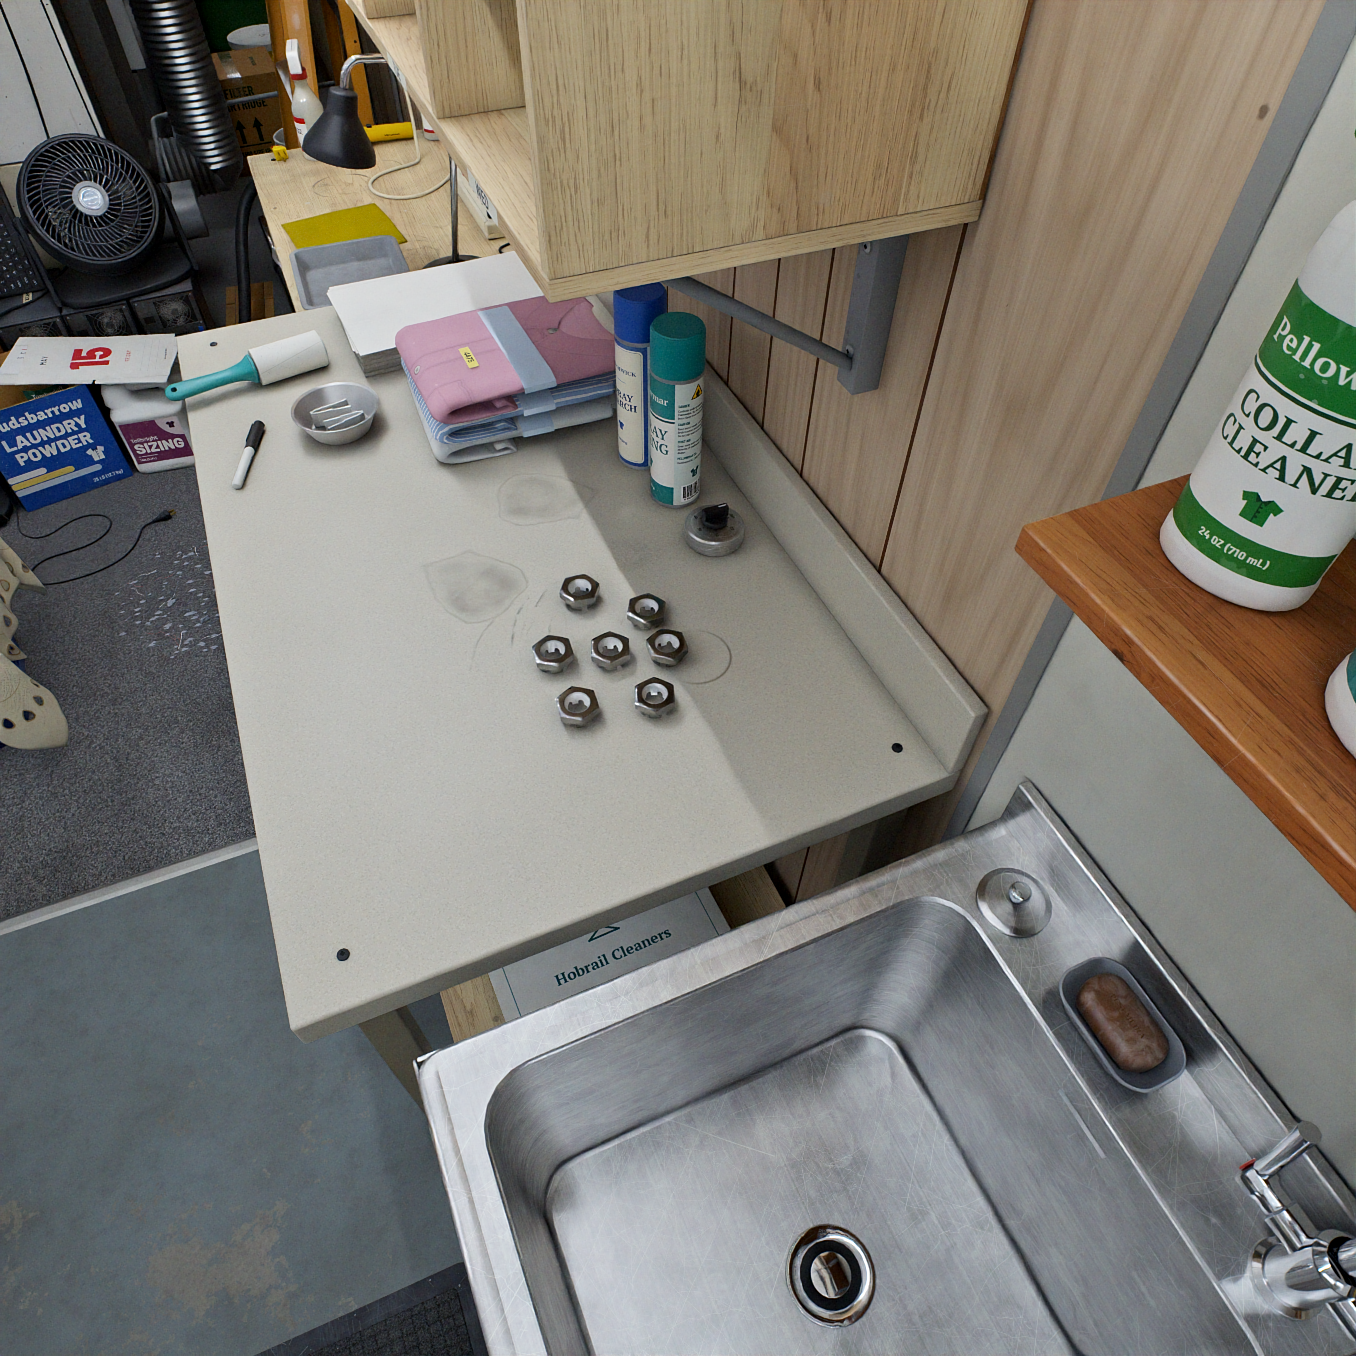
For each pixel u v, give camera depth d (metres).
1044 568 0.498
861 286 0.819
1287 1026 0.656
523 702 1.000
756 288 1.066
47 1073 1.573
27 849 1.845
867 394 0.919
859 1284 0.904
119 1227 1.429
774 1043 0.979
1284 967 0.643
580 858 0.883
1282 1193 0.636
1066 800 0.820
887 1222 0.940
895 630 0.963
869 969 0.934
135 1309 1.361
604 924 0.873
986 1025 0.858
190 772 1.971
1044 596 0.765
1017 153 0.644
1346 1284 0.583
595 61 0.507
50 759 1.984
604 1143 0.980
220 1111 1.544
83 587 2.313
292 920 0.836
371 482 1.228
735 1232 0.932
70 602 2.280
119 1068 1.583
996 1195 0.932
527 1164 0.861
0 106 2.344
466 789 0.929
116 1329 1.344
